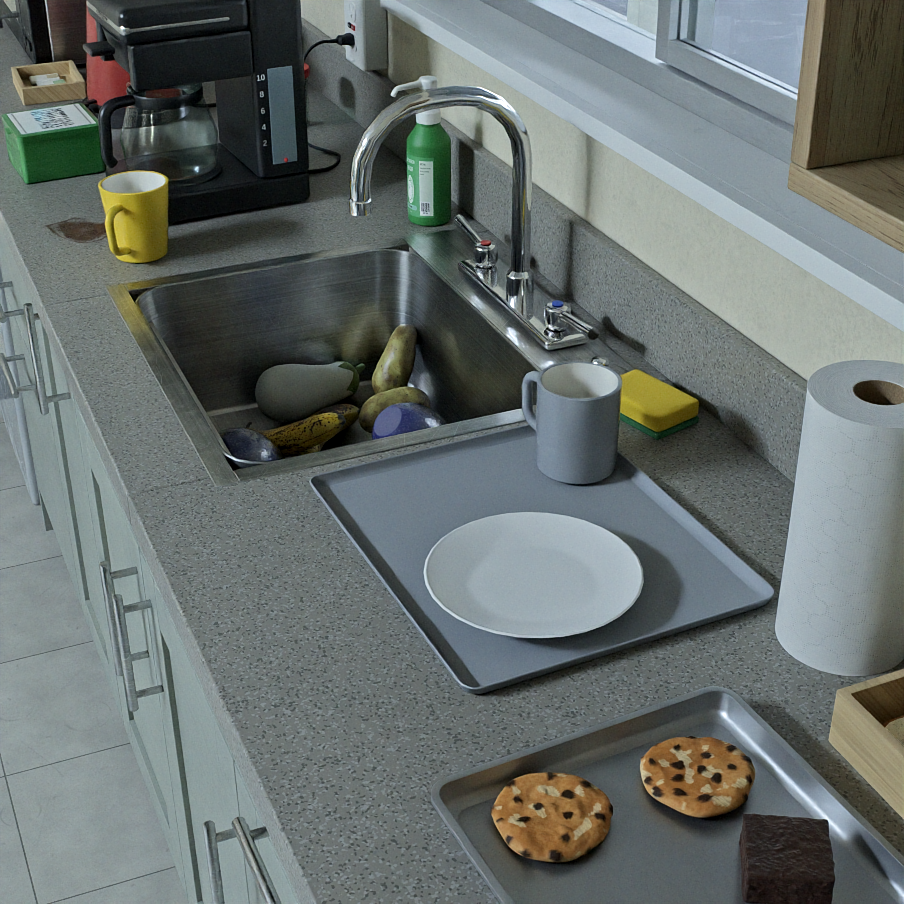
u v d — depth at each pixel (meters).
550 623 1.229
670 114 1.667
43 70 2.637
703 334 1.538
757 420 1.476
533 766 1.079
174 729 1.785
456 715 1.144
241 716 1.143
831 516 1.121
